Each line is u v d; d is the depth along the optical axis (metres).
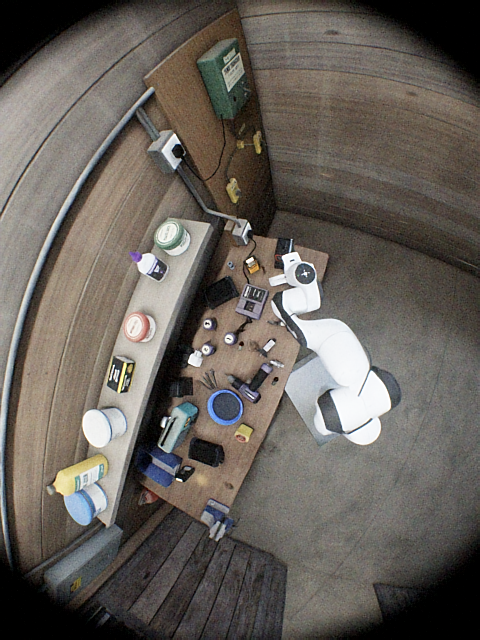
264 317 1.060
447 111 0.537
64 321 0.500
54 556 0.495
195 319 1.151
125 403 0.666
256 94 0.904
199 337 1.128
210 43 0.461
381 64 0.508
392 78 0.544
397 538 1.232
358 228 1.823
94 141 0.381
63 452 0.567
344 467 1.542
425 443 1.379
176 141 0.553
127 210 0.576
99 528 0.827
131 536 1.238
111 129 0.402
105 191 0.479
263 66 0.726
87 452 0.686
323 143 1.111
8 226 0.292
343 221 1.830
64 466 0.575
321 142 1.109
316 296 0.681
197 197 0.841
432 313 1.555
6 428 0.369
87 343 0.598
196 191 0.847
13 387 0.382
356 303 1.762
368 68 0.553
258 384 0.965
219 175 0.920
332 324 0.521
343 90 0.716
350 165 1.188
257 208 1.588
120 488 0.639
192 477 1.008
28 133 0.244
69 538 0.607
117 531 0.880
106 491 0.633
